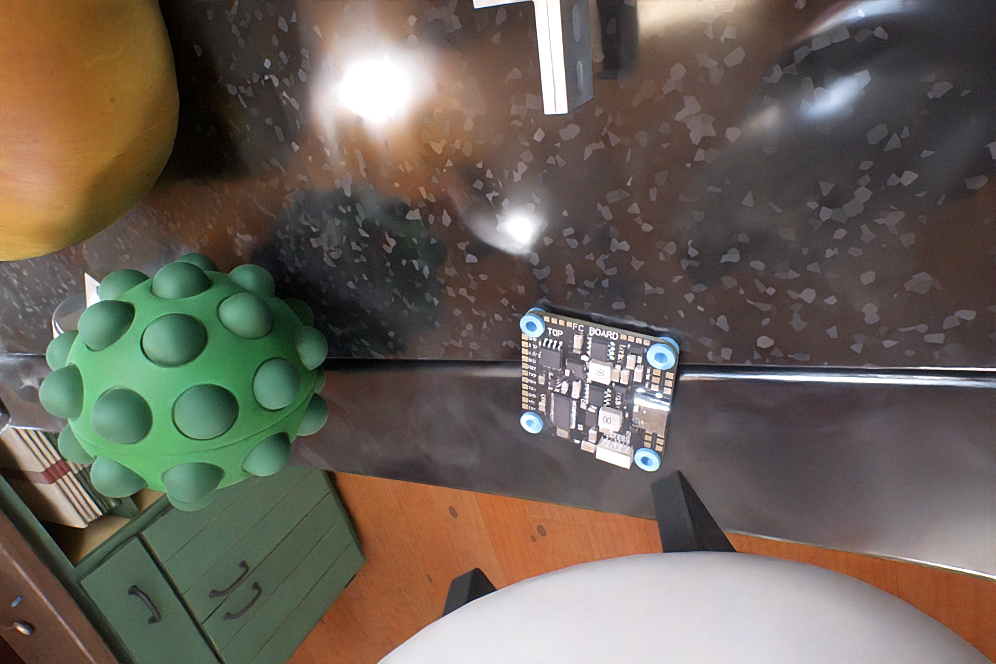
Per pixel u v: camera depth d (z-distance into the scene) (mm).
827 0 93
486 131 129
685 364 135
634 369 137
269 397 149
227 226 184
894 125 97
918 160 98
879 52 94
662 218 121
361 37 132
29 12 121
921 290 106
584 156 122
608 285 134
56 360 153
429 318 164
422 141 138
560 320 140
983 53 89
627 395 142
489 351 160
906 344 112
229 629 1629
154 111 149
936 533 127
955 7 88
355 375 191
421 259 155
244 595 1667
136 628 1435
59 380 141
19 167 132
